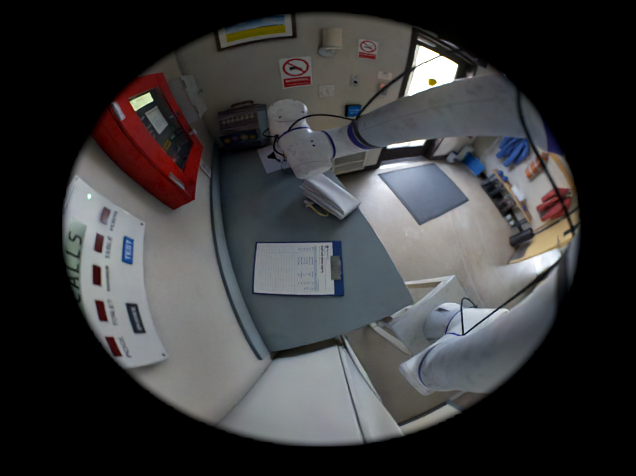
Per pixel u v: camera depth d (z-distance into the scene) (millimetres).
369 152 1629
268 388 209
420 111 144
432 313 438
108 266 82
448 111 109
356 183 1862
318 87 739
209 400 79
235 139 740
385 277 550
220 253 525
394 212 1686
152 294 175
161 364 80
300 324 482
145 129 141
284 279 549
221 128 683
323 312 502
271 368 344
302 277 552
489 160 1703
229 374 200
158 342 98
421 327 430
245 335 392
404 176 1921
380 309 499
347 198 656
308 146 348
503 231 1547
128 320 74
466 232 1562
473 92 58
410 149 1914
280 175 768
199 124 610
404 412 507
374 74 660
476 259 1403
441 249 1485
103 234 85
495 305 1096
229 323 368
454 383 65
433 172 1985
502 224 1601
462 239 1524
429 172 1980
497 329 64
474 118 88
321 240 617
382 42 311
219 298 402
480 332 98
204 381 124
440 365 127
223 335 305
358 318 488
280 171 781
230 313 408
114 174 124
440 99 104
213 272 446
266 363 371
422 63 60
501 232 1541
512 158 1122
